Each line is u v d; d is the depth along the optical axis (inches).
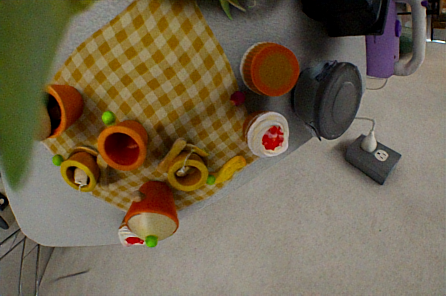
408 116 10.24
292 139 10.13
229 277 9.04
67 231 7.27
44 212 5.71
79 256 16.98
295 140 10.30
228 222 13.38
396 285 3.20
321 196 10.97
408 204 5.93
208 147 8.10
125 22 3.86
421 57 4.92
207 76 6.21
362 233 6.98
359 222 7.66
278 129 7.02
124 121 5.28
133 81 5.17
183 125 6.97
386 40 6.69
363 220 7.57
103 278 11.80
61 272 14.33
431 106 8.49
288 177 14.25
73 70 3.82
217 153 8.50
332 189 10.85
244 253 10.30
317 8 4.87
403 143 9.06
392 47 6.68
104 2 3.06
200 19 4.83
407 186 6.74
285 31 6.12
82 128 5.08
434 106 8.16
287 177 14.31
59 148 4.87
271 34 6.04
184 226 15.08
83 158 4.82
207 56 5.74
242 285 8.18
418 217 4.84
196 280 9.61
